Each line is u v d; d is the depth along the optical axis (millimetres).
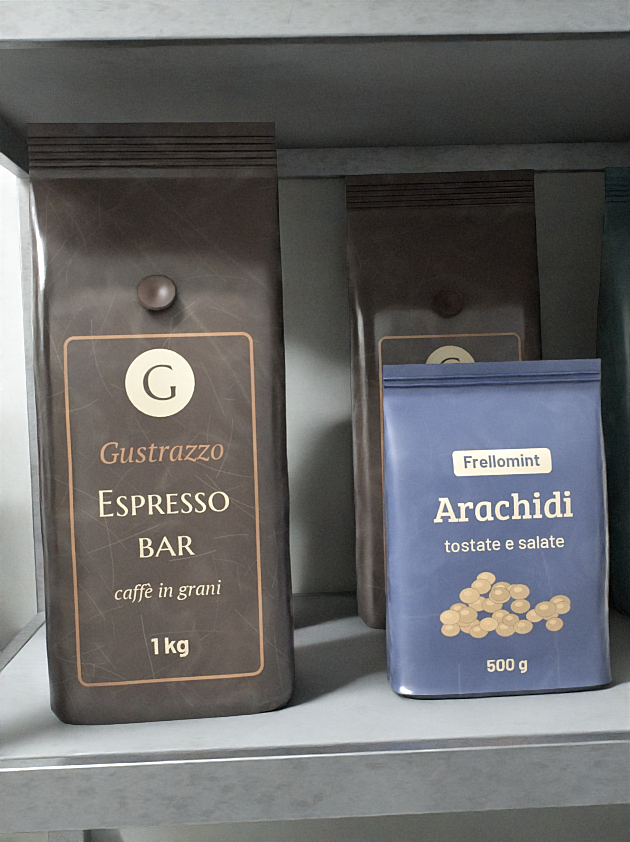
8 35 456
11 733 522
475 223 715
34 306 527
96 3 457
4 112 660
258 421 531
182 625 530
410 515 549
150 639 528
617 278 707
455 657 552
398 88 632
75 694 528
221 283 531
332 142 778
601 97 668
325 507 837
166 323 524
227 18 460
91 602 524
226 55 555
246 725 523
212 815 483
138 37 459
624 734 497
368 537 701
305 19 461
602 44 556
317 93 637
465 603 552
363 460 698
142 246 534
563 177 828
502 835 861
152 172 551
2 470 823
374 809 486
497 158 805
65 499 521
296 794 484
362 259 707
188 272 531
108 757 488
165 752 493
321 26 462
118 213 542
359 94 643
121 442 520
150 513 524
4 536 827
